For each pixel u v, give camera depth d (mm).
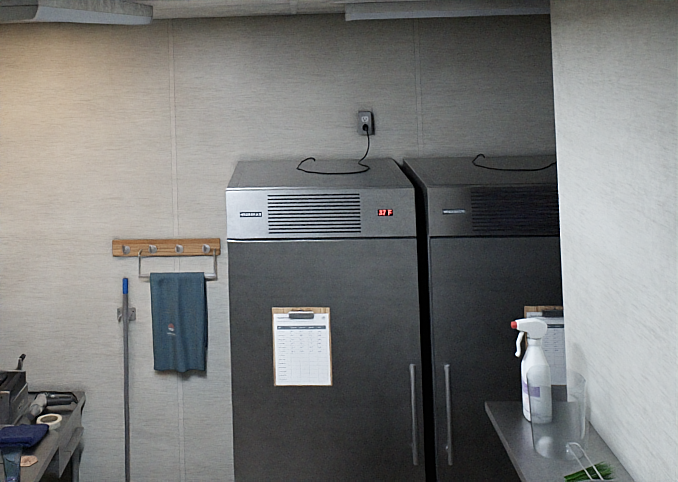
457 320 3430
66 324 4353
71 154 4383
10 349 4369
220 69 4344
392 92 4277
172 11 3361
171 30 4367
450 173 3768
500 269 3425
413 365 3381
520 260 3420
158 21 4375
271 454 3463
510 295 3418
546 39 4233
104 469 4313
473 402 3414
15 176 4400
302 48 4318
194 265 4317
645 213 1845
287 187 3555
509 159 4112
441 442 3417
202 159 4334
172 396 4301
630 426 1970
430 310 3497
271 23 4333
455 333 3428
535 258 3416
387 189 3480
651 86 1792
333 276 3471
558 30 2409
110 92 4380
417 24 4279
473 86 4250
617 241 2013
